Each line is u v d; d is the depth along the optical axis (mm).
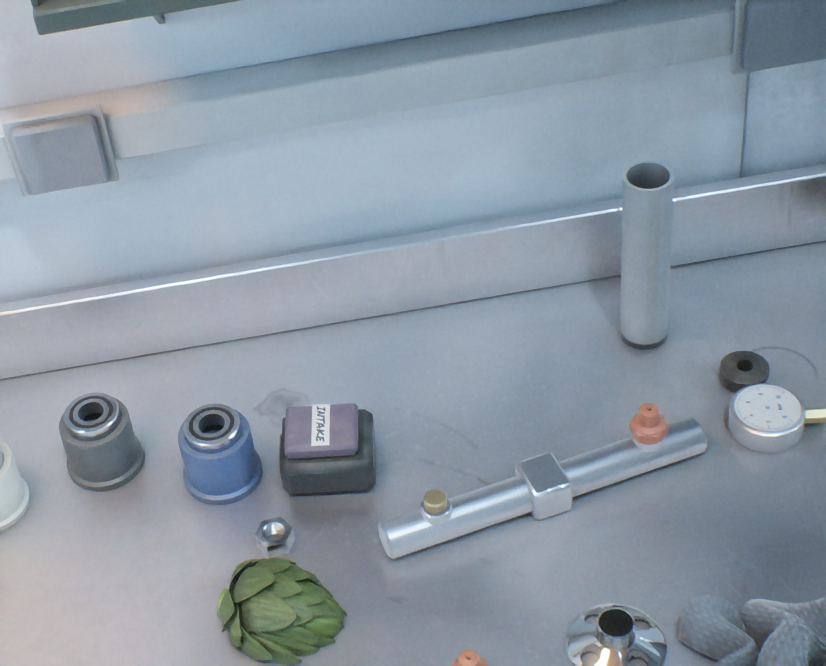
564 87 1487
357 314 1606
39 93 1441
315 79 1406
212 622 1359
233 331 1607
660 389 1482
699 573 1322
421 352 1565
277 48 1431
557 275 1595
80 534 1455
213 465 1425
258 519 1437
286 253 1591
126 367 1612
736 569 1320
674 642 1277
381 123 1496
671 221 1432
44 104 1440
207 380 1580
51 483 1508
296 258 1562
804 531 1338
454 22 1429
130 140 1428
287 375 1569
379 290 1588
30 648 1367
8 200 1518
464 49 1406
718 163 1562
